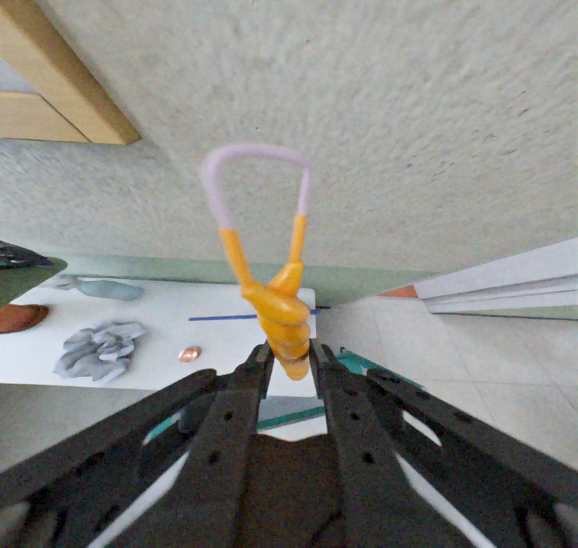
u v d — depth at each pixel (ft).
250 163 0.391
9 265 0.687
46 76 0.228
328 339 3.610
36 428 2.617
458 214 0.531
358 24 0.203
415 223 0.588
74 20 0.210
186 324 1.438
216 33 0.214
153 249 0.942
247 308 1.549
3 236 0.866
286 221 0.613
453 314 3.922
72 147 0.374
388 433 0.164
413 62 0.230
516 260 2.497
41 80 0.232
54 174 0.451
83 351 1.183
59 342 1.316
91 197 0.535
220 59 0.236
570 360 3.517
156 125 0.322
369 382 0.191
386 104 0.275
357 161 0.374
